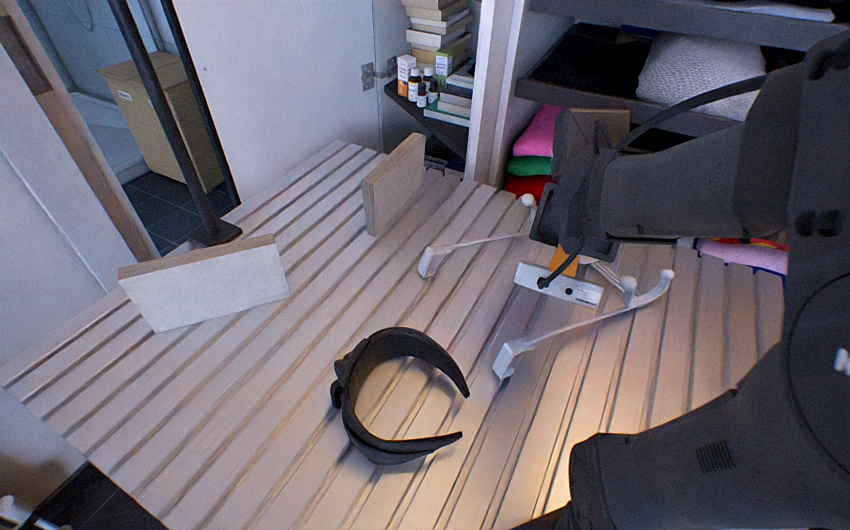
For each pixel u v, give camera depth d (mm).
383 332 489
